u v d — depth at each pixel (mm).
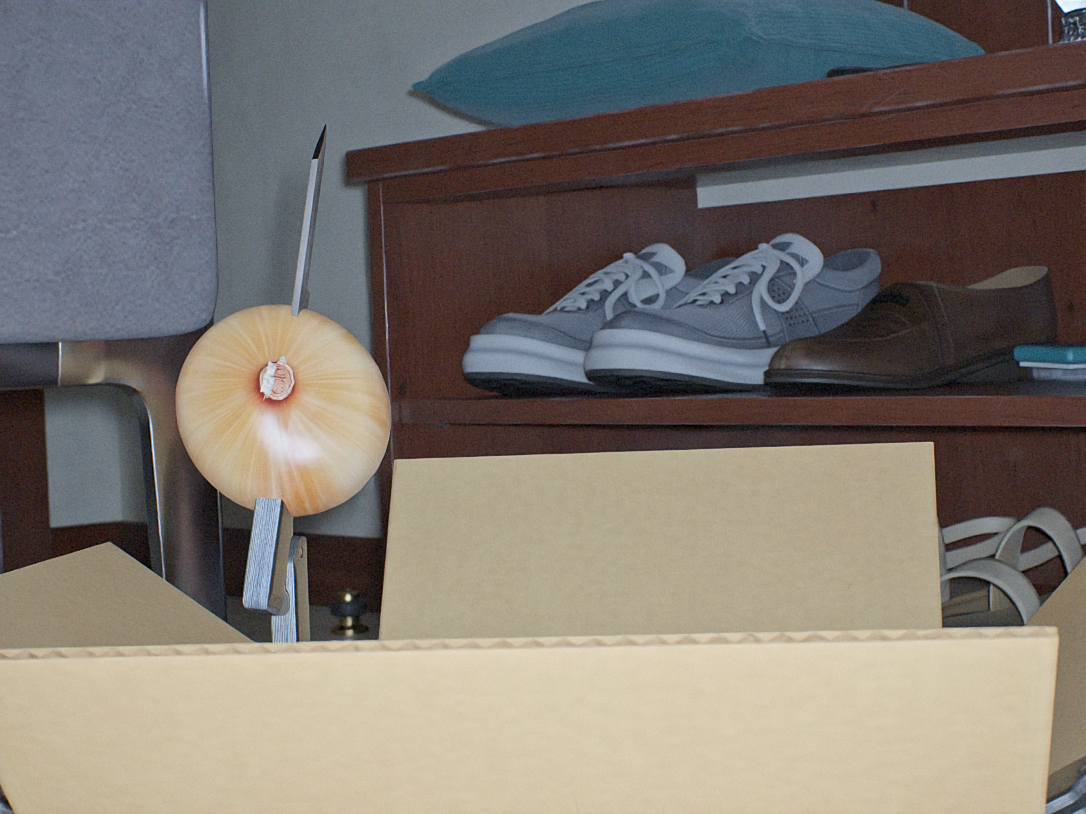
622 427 1868
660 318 1564
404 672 529
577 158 1523
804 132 1366
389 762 557
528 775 558
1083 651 827
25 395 2586
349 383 822
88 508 2661
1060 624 904
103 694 544
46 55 1075
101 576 970
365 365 830
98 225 1098
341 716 544
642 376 1563
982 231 1696
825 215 1814
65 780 573
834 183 1815
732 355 1562
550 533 1064
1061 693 806
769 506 1056
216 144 2495
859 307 1696
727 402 1441
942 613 1554
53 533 2615
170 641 946
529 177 1561
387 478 1703
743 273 1638
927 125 1295
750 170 1740
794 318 1632
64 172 1083
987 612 1500
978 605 1584
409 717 542
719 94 1498
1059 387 1384
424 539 1071
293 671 531
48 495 2607
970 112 1271
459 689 532
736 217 1889
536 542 1062
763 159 1402
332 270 2343
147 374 1138
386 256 1694
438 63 2192
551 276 1812
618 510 1066
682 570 1043
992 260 1691
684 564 1045
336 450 814
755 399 1422
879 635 510
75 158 1088
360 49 2286
